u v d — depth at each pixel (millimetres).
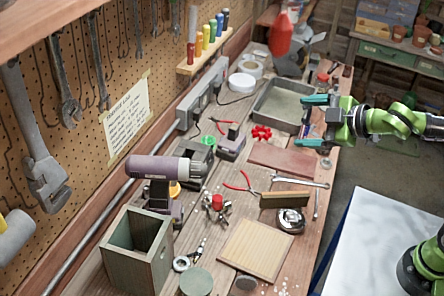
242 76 1665
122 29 828
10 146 592
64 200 699
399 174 2638
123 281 857
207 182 1211
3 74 489
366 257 1044
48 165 622
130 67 916
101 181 935
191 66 1191
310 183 1230
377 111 683
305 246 1046
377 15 2555
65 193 698
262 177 1245
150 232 896
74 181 816
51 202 676
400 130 642
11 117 577
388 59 2452
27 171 594
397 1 2439
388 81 3162
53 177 642
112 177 993
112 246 779
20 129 607
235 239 1029
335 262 1026
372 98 3008
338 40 3109
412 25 2681
